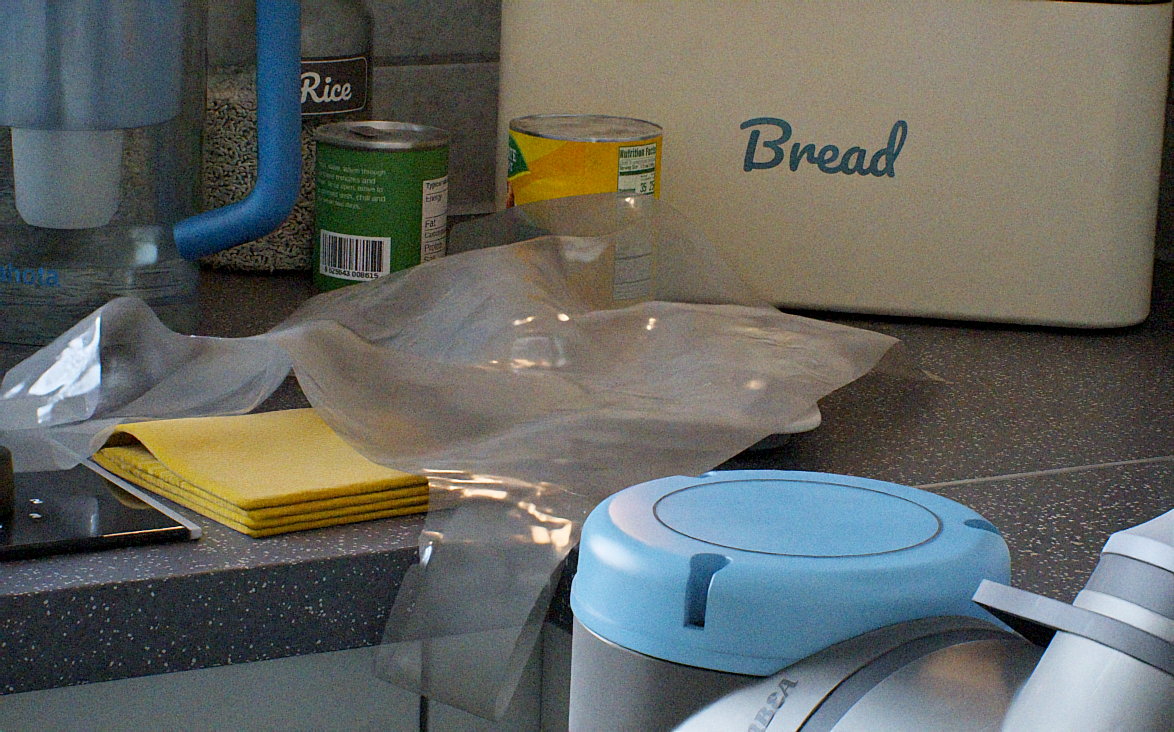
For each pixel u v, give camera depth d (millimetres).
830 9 1752
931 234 1770
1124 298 1769
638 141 1699
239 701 1368
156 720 1351
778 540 705
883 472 1490
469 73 2020
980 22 1744
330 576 1330
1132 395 1652
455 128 2022
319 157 1772
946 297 1775
